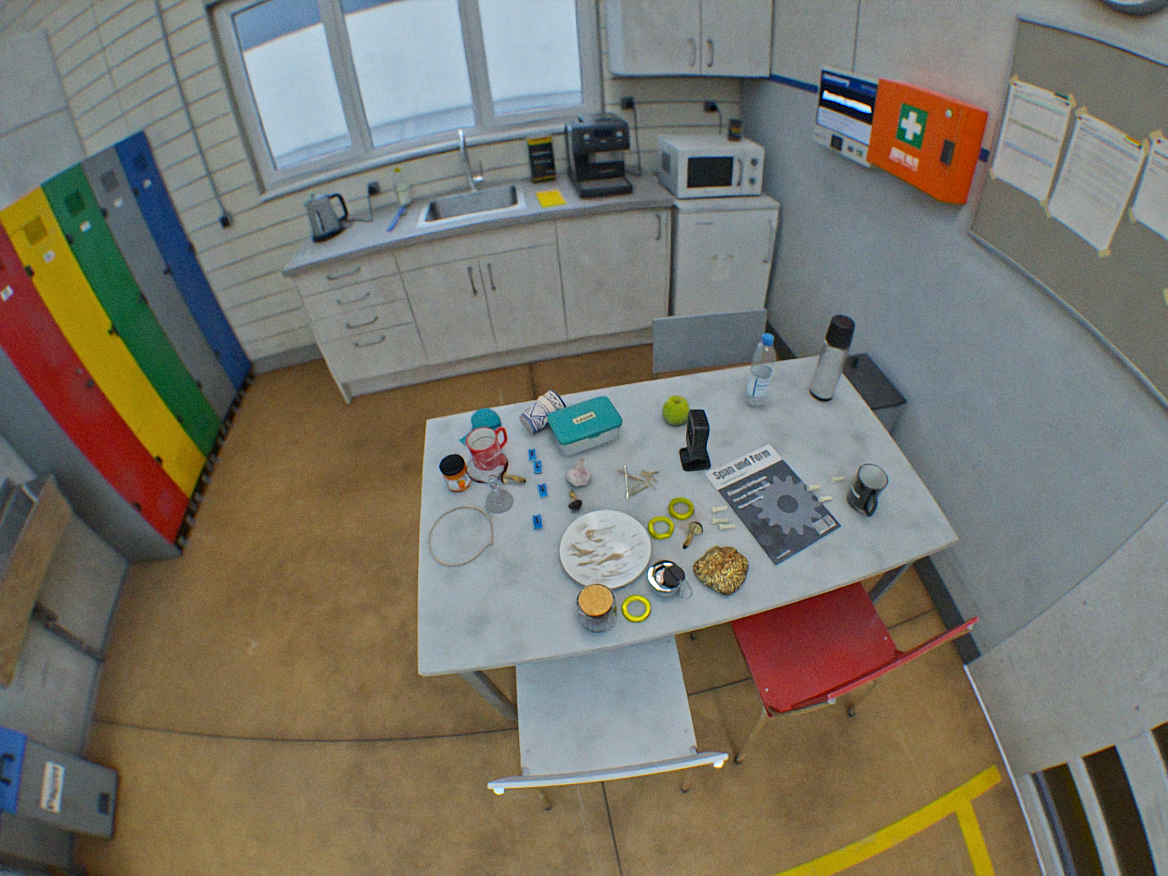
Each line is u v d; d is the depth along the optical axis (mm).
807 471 1166
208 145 1828
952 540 978
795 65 1693
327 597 1785
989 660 1244
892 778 1164
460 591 1006
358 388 2640
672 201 2092
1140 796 506
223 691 1468
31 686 1005
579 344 2729
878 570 957
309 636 1662
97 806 922
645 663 1150
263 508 2124
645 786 1276
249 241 2301
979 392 1247
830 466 1170
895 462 1160
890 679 1404
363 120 2082
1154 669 585
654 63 1830
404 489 2165
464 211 2409
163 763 1210
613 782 1292
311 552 1940
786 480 1147
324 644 1641
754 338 1634
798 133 1876
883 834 1041
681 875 1065
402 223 2127
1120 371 715
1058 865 704
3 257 863
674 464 1214
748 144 2091
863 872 970
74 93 1246
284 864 1037
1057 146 707
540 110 2240
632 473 1203
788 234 2241
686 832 1160
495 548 1078
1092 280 738
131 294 1681
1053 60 597
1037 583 1046
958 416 1363
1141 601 663
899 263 1504
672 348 1626
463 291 2286
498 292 2330
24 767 675
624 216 2154
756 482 1151
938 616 1531
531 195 2212
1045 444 1001
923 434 1564
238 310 2584
